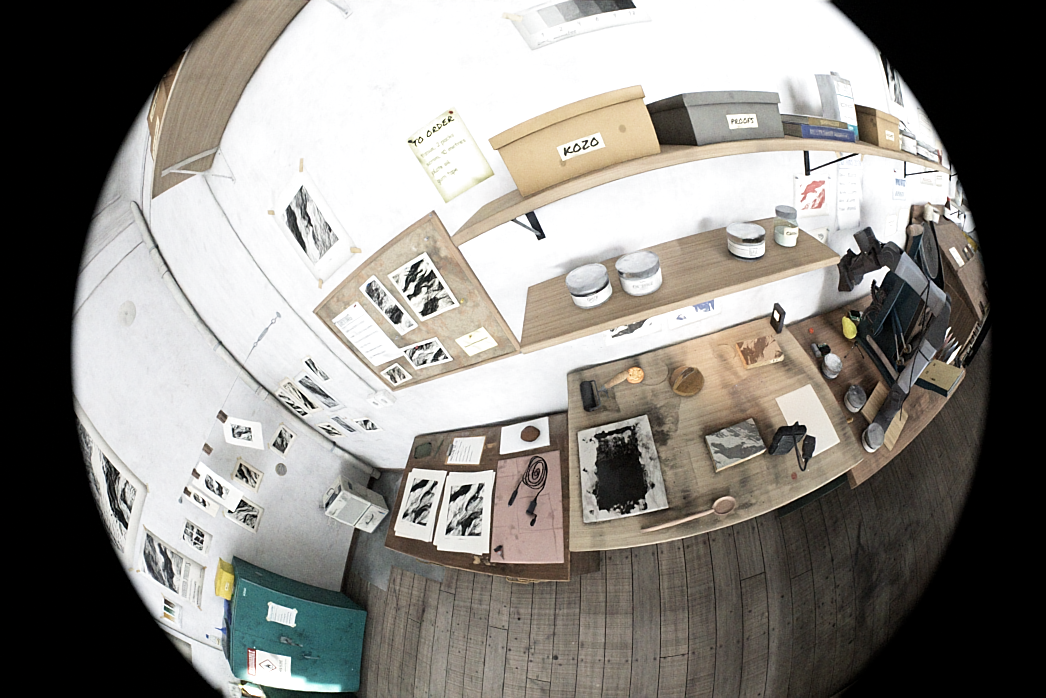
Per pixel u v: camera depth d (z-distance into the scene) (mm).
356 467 2115
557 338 530
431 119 417
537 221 602
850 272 337
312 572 1168
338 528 1641
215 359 1009
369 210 576
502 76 348
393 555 1528
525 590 1094
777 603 440
